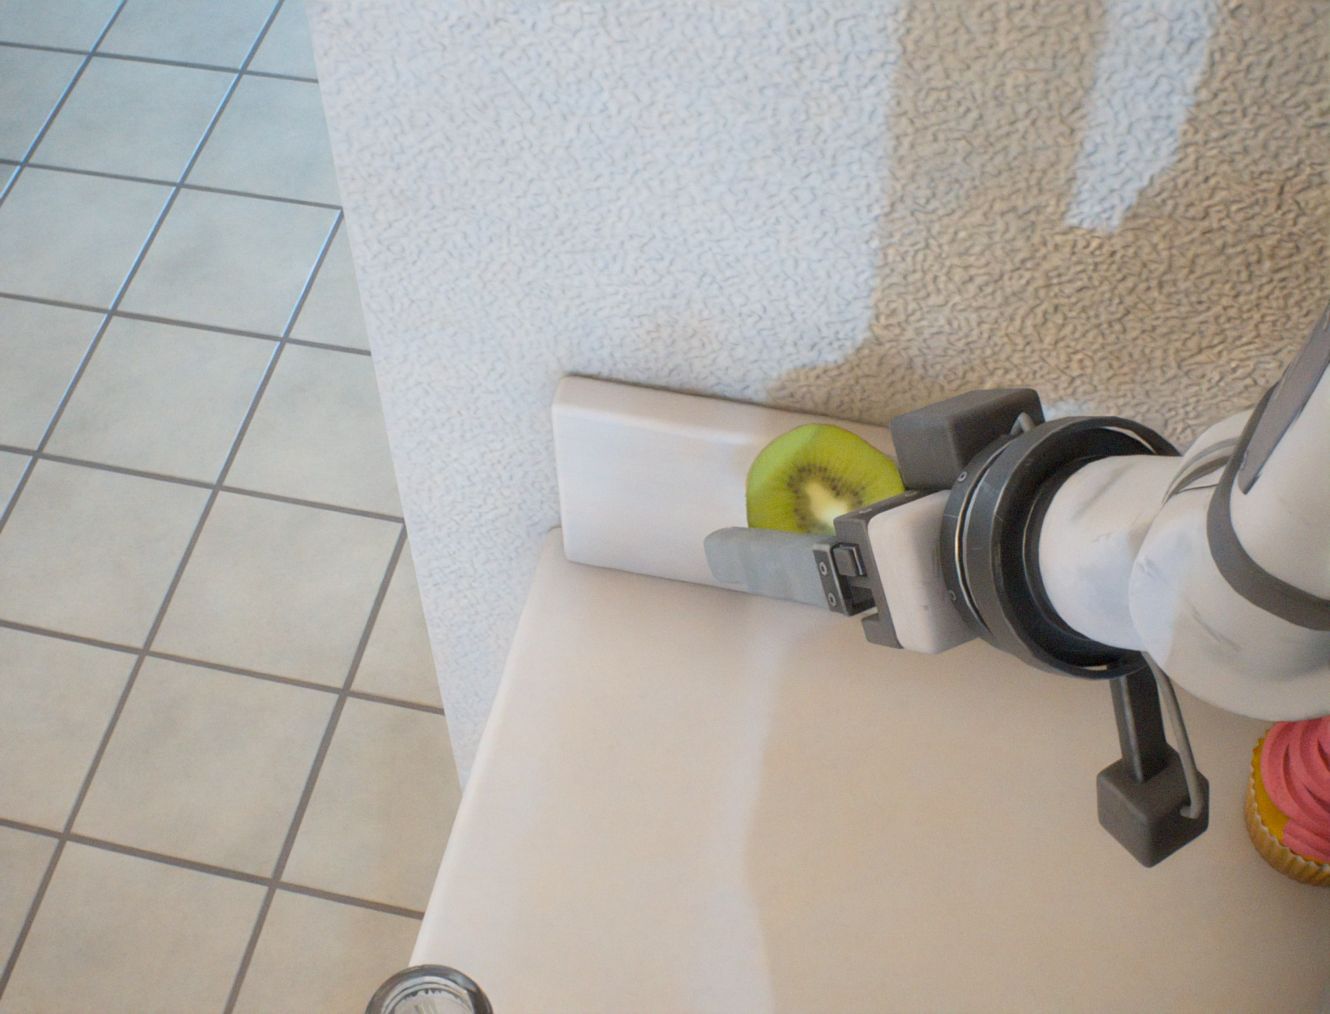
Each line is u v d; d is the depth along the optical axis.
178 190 2.240
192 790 1.767
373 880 1.712
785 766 0.740
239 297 2.134
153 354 2.086
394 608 1.886
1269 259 0.610
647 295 0.689
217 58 2.379
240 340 2.096
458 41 0.613
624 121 0.625
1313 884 0.703
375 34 0.618
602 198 0.655
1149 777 0.536
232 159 2.268
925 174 0.615
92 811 1.754
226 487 1.978
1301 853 0.683
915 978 0.688
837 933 0.699
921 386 0.695
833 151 0.616
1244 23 0.541
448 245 0.691
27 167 2.268
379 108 0.644
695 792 0.734
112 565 1.919
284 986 1.651
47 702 1.824
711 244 0.662
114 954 1.668
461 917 0.704
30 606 1.890
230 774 1.777
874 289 0.661
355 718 1.813
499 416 0.763
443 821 1.747
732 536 0.647
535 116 0.632
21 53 2.396
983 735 0.747
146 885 1.709
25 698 1.827
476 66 0.620
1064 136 0.590
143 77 2.361
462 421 0.770
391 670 1.843
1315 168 0.576
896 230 0.637
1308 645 0.413
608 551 0.783
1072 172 0.600
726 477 0.728
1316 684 0.433
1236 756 0.740
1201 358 0.652
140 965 1.662
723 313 0.688
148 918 1.689
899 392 0.700
